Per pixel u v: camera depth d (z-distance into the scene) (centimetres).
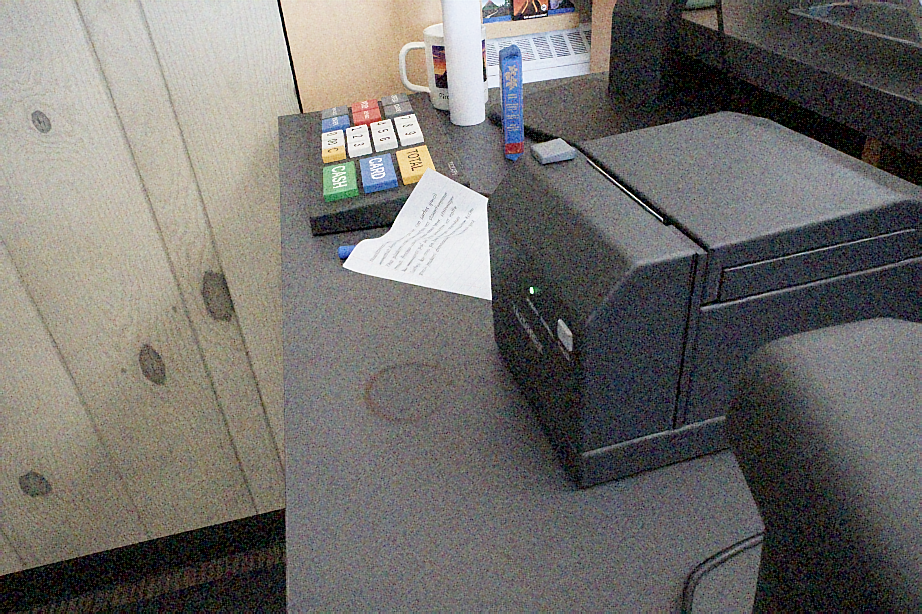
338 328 50.3
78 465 119.7
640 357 31.9
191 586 134.6
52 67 87.2
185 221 101.3
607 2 300.9
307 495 37.2
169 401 117.1
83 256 100.6
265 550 140.4
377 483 37.6
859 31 70.0
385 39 95.1
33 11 83.7
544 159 38.3
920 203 31.8
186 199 99.6
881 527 12.5
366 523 35.4
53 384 110.4
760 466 15.3
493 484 36.9
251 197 101.6
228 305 110.1
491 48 329.9
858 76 58.2
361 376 45.4
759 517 34.1
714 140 39.0
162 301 107.1
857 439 13.6
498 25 326.9
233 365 116.3
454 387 43.9
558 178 36.9
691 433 35.8
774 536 15.1
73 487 121.9
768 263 31.0
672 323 31.3
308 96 96.7
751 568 31.9
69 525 126.2
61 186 94.9
